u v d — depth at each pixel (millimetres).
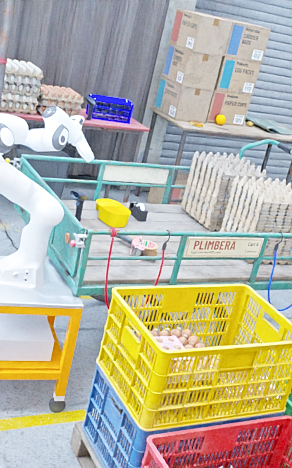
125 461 2260
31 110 4543
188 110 5237
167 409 2147
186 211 3722
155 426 2160
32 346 2727
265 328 2530
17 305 2556
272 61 6214
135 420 2180
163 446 2228
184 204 3722
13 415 2753
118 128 4788
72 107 4642
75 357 3249
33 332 2774
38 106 4606
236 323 2691
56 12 4915
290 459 2481
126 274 2832
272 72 6267
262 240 2997
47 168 4854
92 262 2871
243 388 2282
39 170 4859
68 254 2740
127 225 3373
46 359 2773
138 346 2197
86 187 5694
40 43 4868
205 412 2234
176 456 2366
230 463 2422
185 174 5737
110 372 2357
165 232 2751
